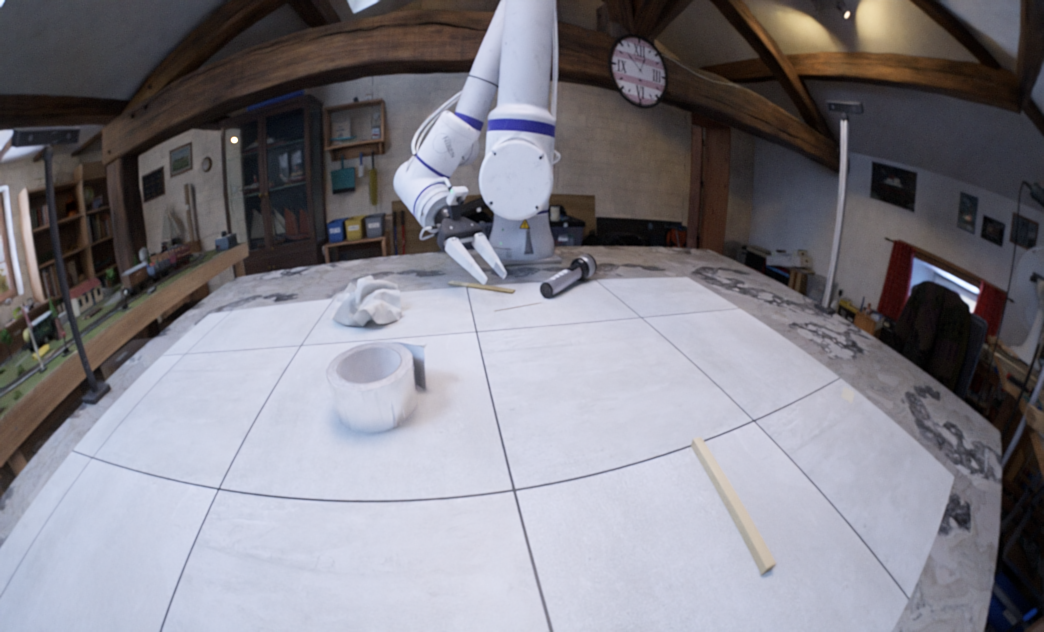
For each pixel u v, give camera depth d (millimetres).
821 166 2688
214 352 483
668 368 456
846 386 357
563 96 3137
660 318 614
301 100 2228
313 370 452
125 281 727
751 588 162
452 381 440
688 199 3857
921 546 93
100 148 1466
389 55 1320
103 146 855
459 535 242
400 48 1319
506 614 182
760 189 3884
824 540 168
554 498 275
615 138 3406
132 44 607
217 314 652
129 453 225
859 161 2076
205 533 187
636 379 436
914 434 214
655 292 745
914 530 112
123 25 457
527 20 576
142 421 283
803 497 218
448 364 477
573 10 2776
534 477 298
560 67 1522
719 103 1741
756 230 4120
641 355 492
